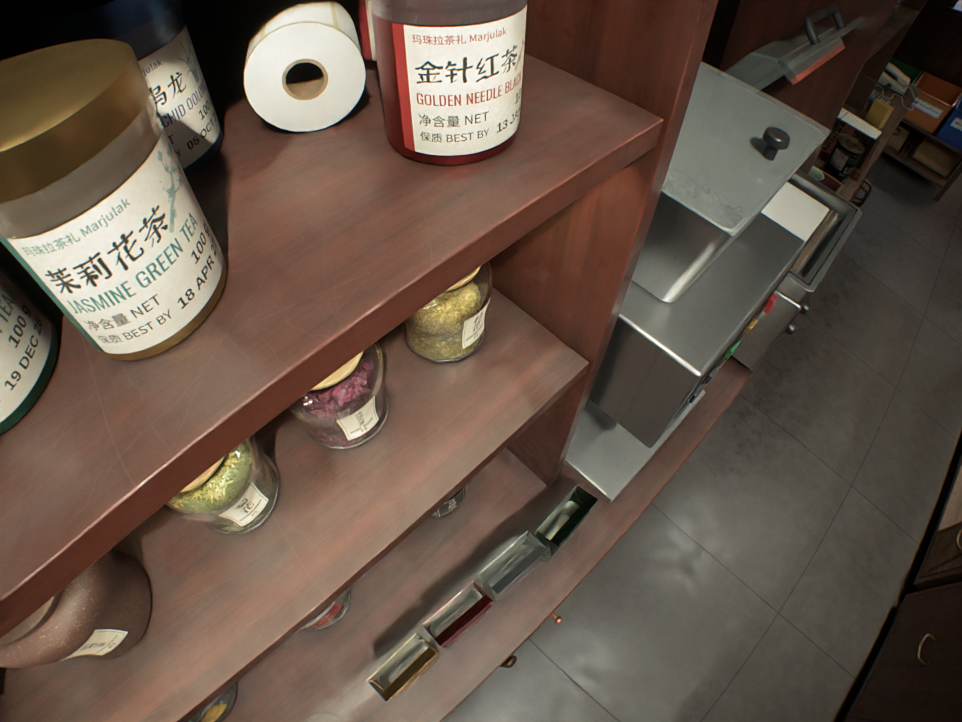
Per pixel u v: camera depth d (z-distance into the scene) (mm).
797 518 1625
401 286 209
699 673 1364
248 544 407
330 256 218
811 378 1941
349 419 404
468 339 487
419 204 237
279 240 224
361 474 445
